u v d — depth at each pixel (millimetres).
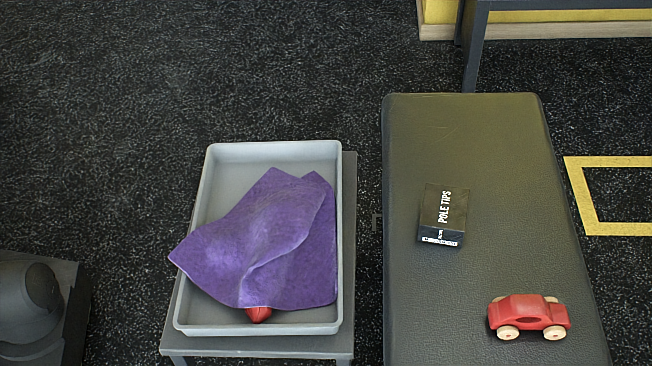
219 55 2287
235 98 2114
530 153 1194
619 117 1947
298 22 2404
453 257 1038
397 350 934
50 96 2177
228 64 2246
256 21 2425
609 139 1885
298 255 1117
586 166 1815
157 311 1563
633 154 1837
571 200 1732
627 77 2076
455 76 2129
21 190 1875
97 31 2439
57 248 1717
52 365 1297
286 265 1082
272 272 1047
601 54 2167
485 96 1315
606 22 2179
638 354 1417
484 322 954
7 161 1965
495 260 1031
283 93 2118
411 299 990
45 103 2152
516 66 2148
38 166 1942
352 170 1265
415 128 1257
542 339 930
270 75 2189
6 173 1929
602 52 2174
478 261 1031
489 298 981
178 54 2305
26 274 1243
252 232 1117
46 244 1729
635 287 1535
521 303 904
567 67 2129
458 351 924
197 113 2072
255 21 2425
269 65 2229
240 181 1256
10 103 2163
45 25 2489
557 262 1023
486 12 1773
